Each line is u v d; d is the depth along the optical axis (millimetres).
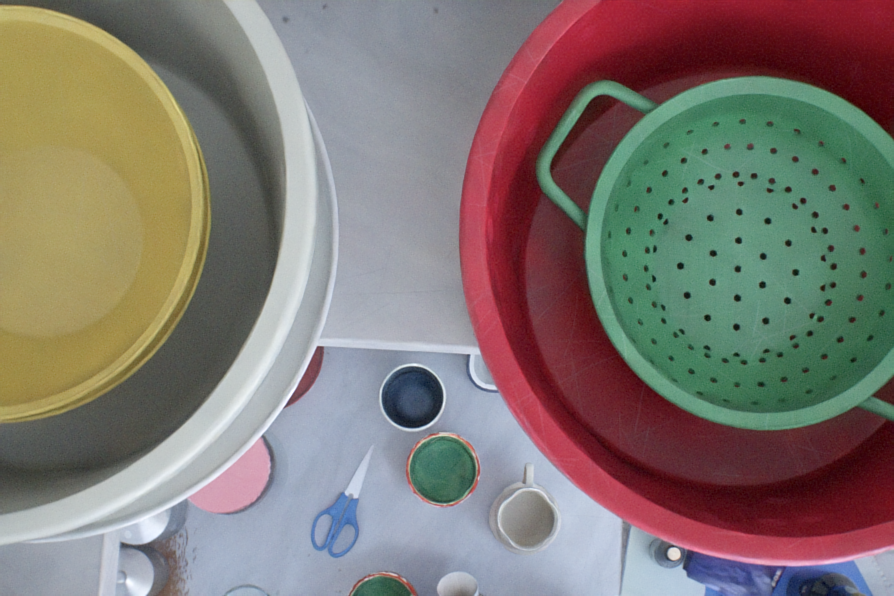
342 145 749
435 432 1592
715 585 1793
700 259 719
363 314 735
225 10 616
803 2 682
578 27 641
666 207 717
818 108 677
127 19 712
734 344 711
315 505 1663
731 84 675
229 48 652
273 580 1649
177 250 680
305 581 1649
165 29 702
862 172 695
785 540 598
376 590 1632
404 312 736
